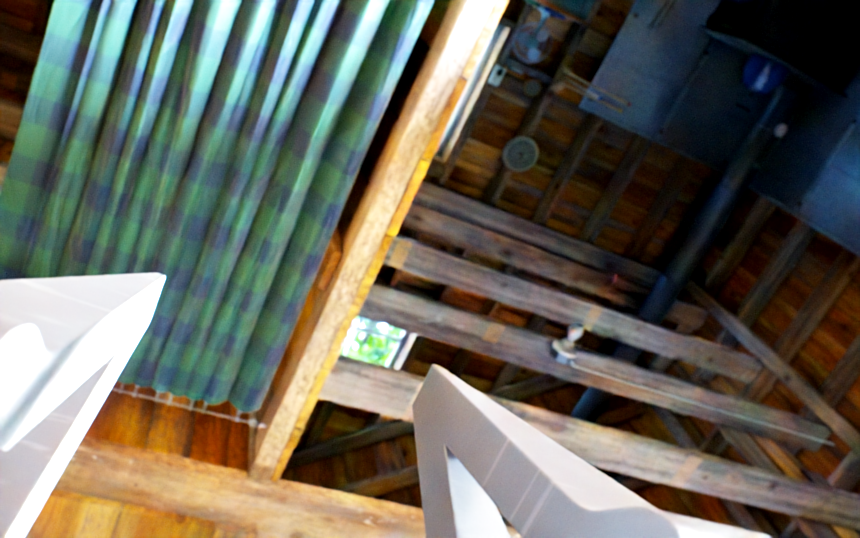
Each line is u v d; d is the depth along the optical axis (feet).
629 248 17.059
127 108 3.884
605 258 16.431
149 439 5.812
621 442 8.346
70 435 0.323
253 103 4.033
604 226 16.793
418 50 5.145
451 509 0.382
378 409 7.522
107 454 4.800
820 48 11.337
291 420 4.980
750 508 13.169
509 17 14.282
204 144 4.045
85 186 4.122
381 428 17.557
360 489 16.018
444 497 0.393
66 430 0.318
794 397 13.407
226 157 4.129
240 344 4.652
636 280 16.856
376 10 3.856
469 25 3.973
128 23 3.753
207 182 4.151
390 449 17.424
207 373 4.708
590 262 16.410
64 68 3.798
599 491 0.323
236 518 5.237
